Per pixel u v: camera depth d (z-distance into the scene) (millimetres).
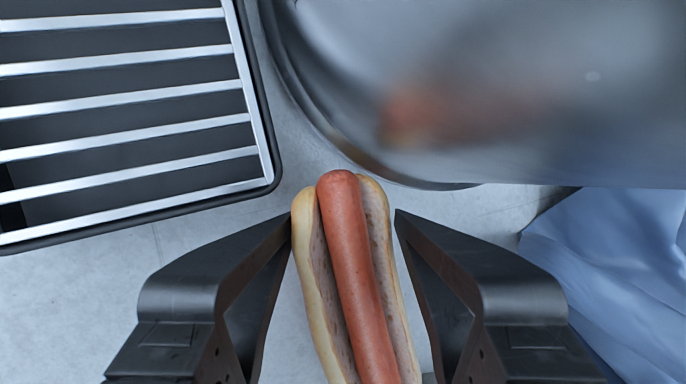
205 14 115
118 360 64
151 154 129
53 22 102
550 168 72
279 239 119
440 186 154
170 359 64
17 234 103
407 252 126
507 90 53
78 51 119
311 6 85
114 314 133
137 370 62
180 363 63
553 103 50
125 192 127
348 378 135
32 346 125
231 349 81
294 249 125
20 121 116
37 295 125
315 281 125
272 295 114
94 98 106
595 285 145
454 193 180
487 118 64
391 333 147
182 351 65
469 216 184
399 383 137
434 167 111
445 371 95
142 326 71
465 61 54
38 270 124
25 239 104
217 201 120
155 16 110
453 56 55
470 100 62
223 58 135
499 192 189
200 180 135
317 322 131
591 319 118
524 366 61
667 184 63
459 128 73
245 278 87
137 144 127
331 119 129
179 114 131
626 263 173
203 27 131
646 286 165
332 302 141
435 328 100
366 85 86
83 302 129
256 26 141
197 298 71
